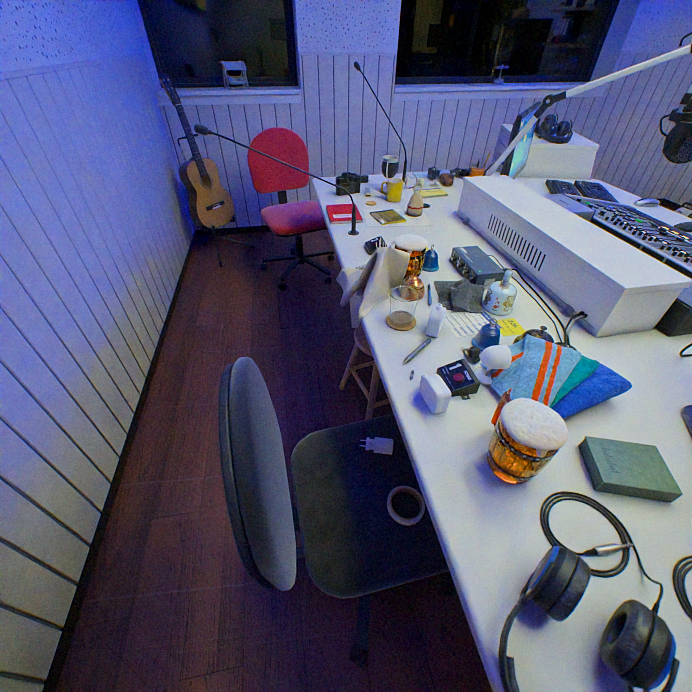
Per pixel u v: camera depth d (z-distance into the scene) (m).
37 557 0.982
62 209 1.283
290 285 2.620
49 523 1.041
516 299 1.132
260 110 2.711
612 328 0.975
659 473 0.644
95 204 1.517
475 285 1.107
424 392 0.802
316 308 2.400
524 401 0.629
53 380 1.130
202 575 1.209
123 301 1.668
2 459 0.907
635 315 0.956
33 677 0.925
